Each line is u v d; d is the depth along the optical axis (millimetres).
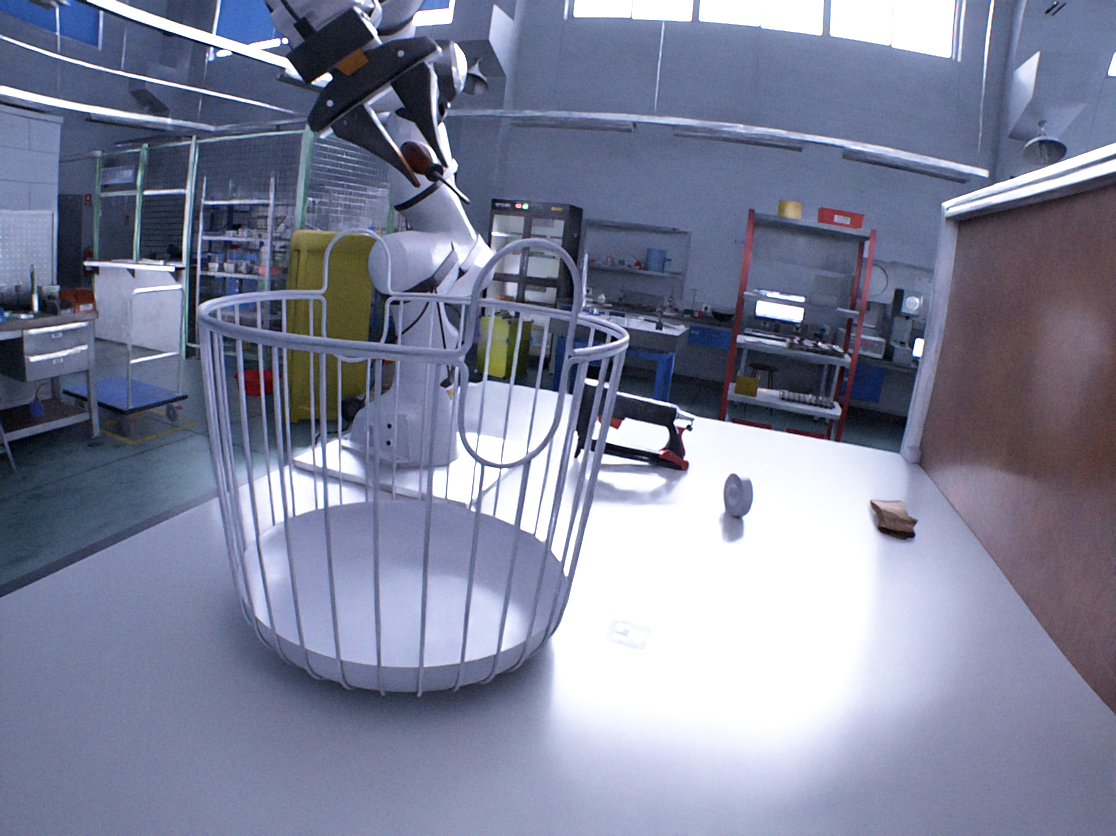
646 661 628
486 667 526
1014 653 640
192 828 343
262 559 476
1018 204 954
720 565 858
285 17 425
